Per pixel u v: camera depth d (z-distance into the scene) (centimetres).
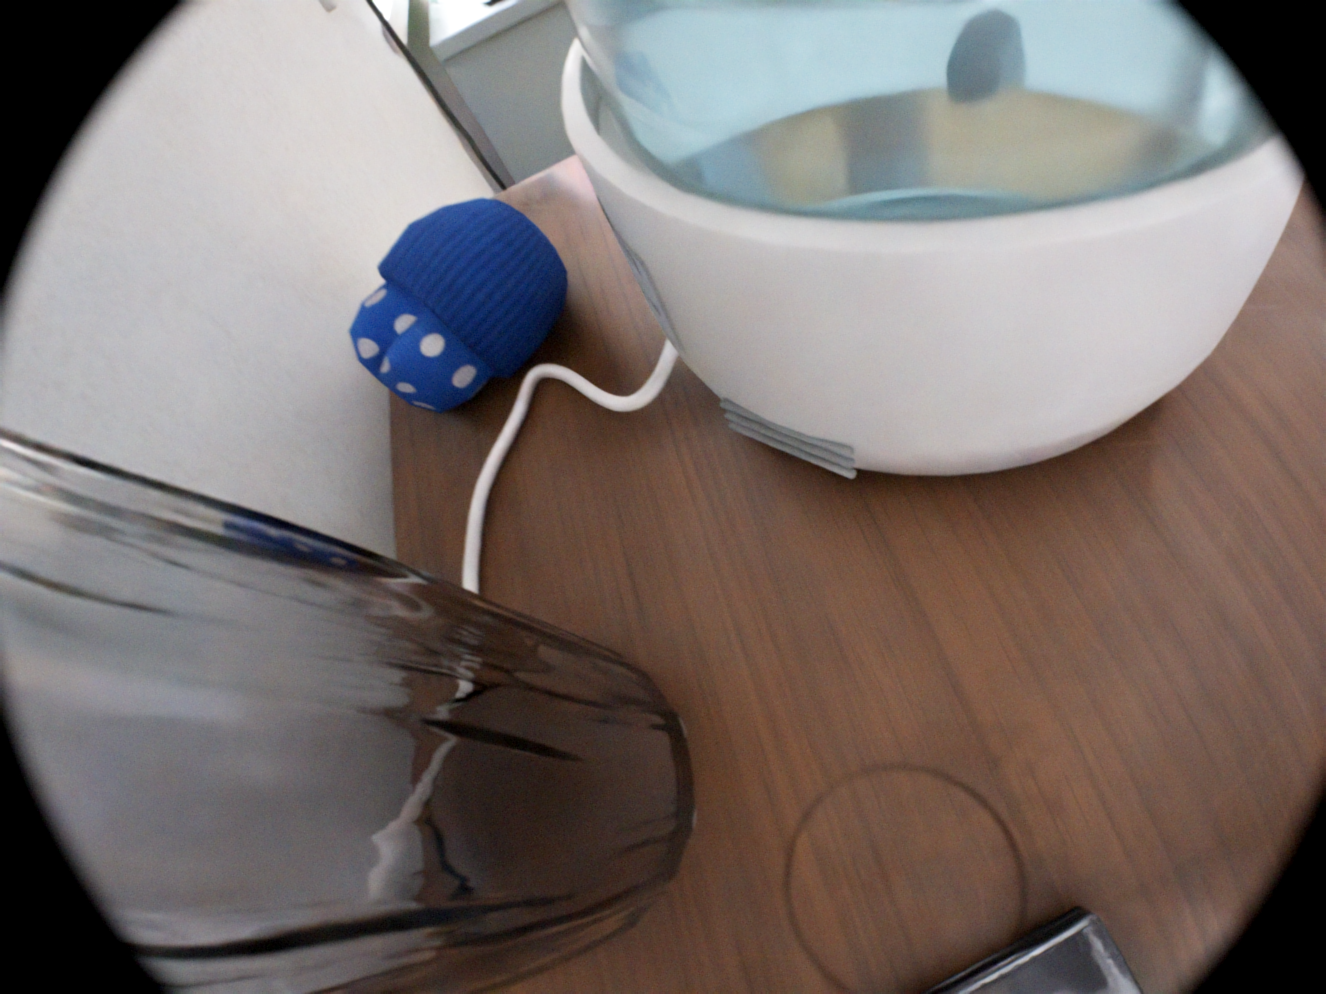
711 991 14.0
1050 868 13.0
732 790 15.8
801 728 16.0
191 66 23.1
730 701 16.8
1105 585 15.1
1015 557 16.1
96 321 15.8
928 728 15.1
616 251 25.7
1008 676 15.0
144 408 16.8
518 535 21.2
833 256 9.9
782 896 14.4
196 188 21.8
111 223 17.1
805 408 14.6
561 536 20.6
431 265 21.1
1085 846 12.9
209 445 18.9
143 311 17.7
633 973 14.6
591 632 18.9
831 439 15.5
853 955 13.5
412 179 46.2
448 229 21.1
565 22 59.9
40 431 13.2
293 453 22.8
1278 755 12.2
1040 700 14.5
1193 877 11.9
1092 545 15.6
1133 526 15.4
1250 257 9.8
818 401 14.1
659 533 19.6
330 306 28.9
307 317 26.8
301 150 31.0
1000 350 10.9
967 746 14.6
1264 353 16.0
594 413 22.4
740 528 18.8
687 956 14.5
